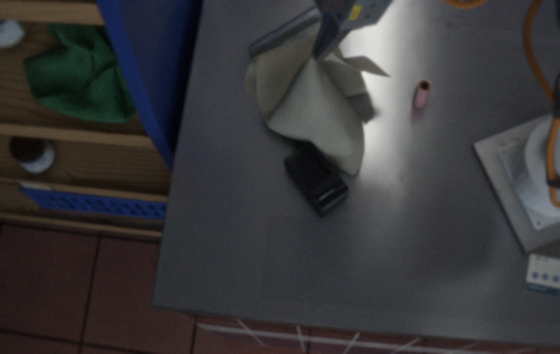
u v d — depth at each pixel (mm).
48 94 1104
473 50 1062
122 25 803
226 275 963
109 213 1747
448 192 991
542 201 926
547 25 1073
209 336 1797
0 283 1858
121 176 1418
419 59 1060
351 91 1029
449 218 978
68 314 1826
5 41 1101
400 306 941
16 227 1909
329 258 966
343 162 987
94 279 1855
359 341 1294
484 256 959
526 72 1047
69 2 776
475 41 1067
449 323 931
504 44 1064
